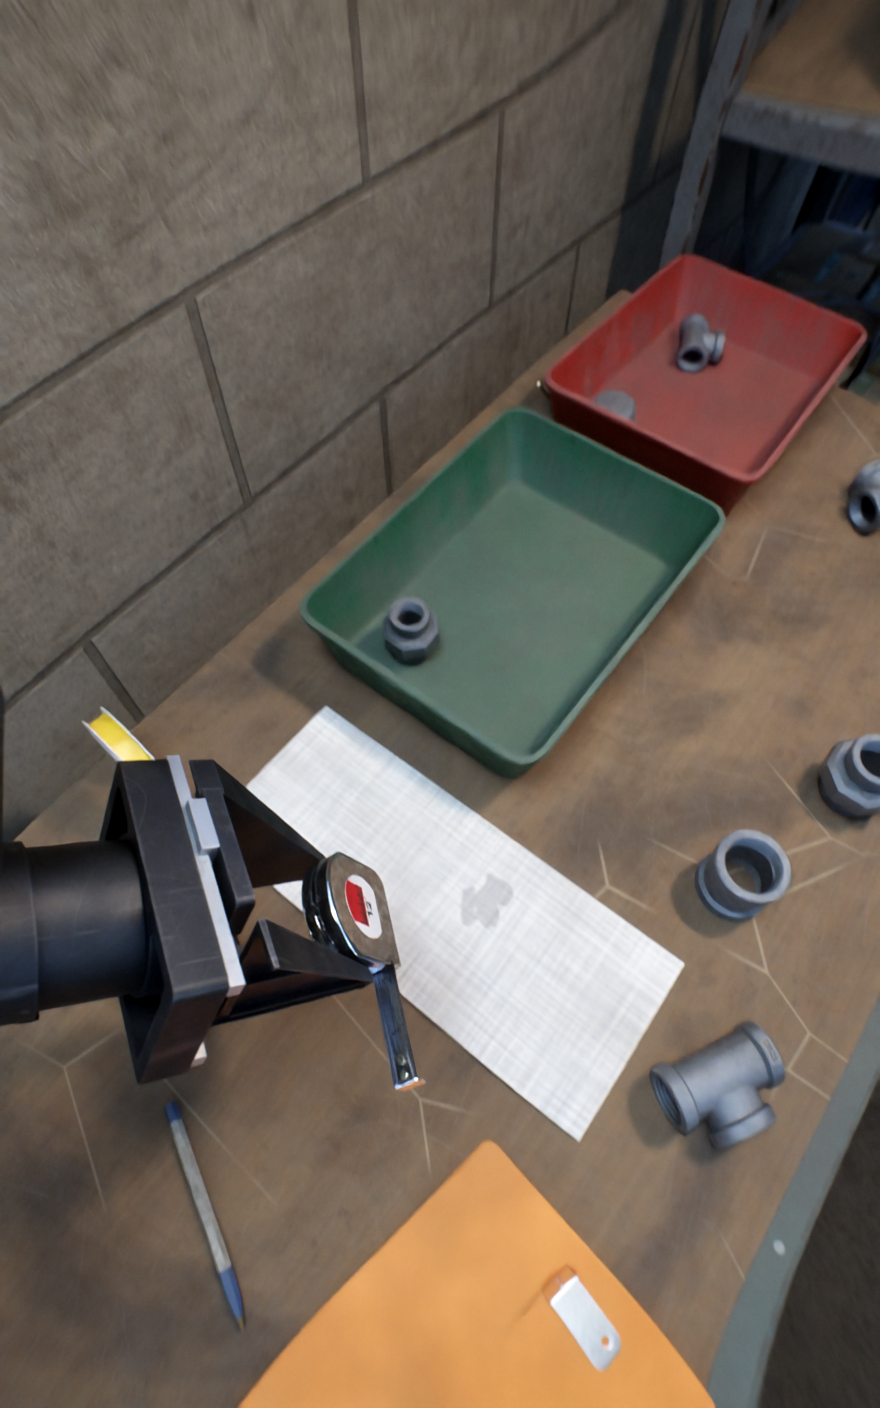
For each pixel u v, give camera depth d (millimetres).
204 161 483
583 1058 497
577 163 844
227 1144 474
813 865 566
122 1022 509
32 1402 417
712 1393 415
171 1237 447
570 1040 502
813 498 754
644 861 567
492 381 972
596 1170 468
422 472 768
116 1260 441
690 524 668
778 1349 1064
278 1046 503
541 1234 446
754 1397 415
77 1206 454
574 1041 502
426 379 846
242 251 548
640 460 729
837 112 776
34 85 401
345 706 632
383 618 673
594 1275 435
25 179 411
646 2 801
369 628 667
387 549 647
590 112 810
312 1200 459
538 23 677
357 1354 417
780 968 529
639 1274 439
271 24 480
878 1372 1064
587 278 1027
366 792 590
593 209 932
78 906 238
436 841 570
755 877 557
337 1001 517
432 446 938
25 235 422
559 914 543
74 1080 490
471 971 524
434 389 871
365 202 619
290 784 593
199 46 452
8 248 419
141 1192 459
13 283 430
